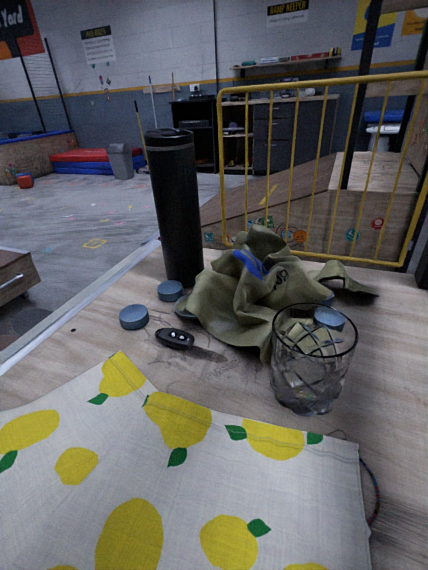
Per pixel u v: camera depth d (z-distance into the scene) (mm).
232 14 3754
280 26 3635
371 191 1582
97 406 328
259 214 1899
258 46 3822
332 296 447
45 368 384
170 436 284
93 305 497
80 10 4426
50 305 1754
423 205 1465
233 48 3937
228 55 4000
